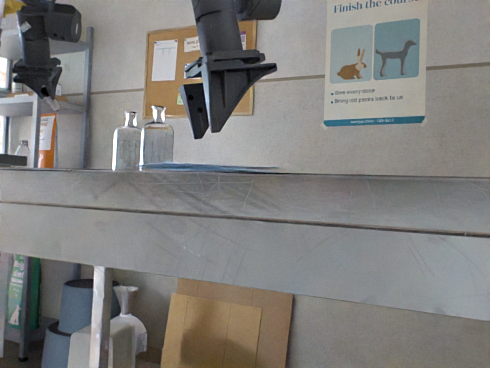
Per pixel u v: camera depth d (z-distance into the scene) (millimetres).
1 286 2200
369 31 2124
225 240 448
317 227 408
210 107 628
